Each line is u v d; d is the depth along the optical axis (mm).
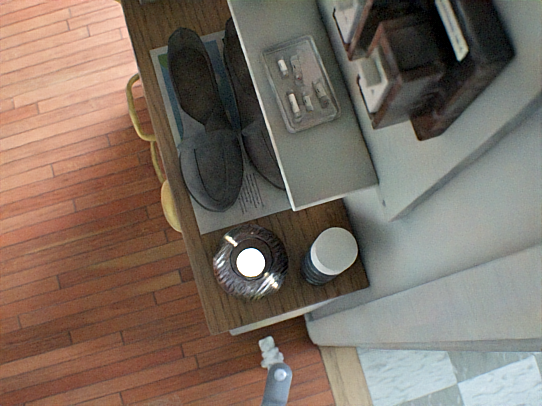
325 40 755
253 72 744
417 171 590
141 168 1954
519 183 442
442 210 606
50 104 1987
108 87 2003
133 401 1816
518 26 352
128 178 1947
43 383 1817
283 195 1003
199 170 962
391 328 863
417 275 740
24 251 1892
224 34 986
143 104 1995
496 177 475
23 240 1899
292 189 718
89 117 1982
